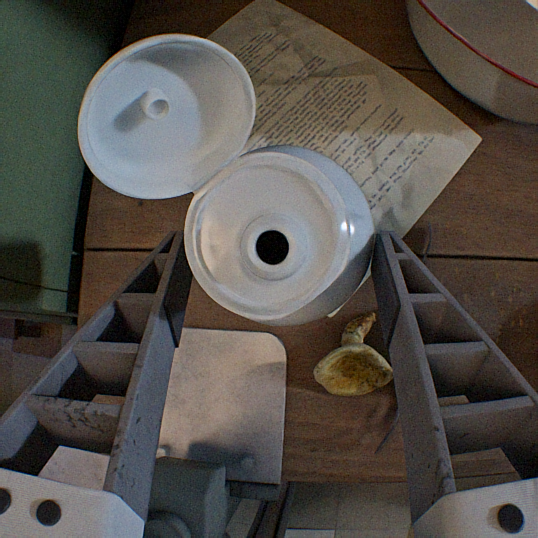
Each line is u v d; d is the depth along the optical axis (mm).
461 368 81
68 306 388
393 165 350
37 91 309
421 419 71
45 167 338
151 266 103
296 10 392
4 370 1327
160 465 264
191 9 412
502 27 354
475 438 73
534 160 334
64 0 317
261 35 391
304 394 333
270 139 369
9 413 67
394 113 357
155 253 104
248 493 318
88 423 72
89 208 387
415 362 77
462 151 343
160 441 339
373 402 324
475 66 251
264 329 346
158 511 240
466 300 325
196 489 246
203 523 236
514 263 324
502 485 54
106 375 86
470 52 238
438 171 344
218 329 348
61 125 355
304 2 393
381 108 360
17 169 299
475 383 84
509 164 338
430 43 284
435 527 56
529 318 315
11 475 57
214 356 344
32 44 287
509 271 324
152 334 84
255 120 374
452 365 80
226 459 329
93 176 426
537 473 66
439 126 350
